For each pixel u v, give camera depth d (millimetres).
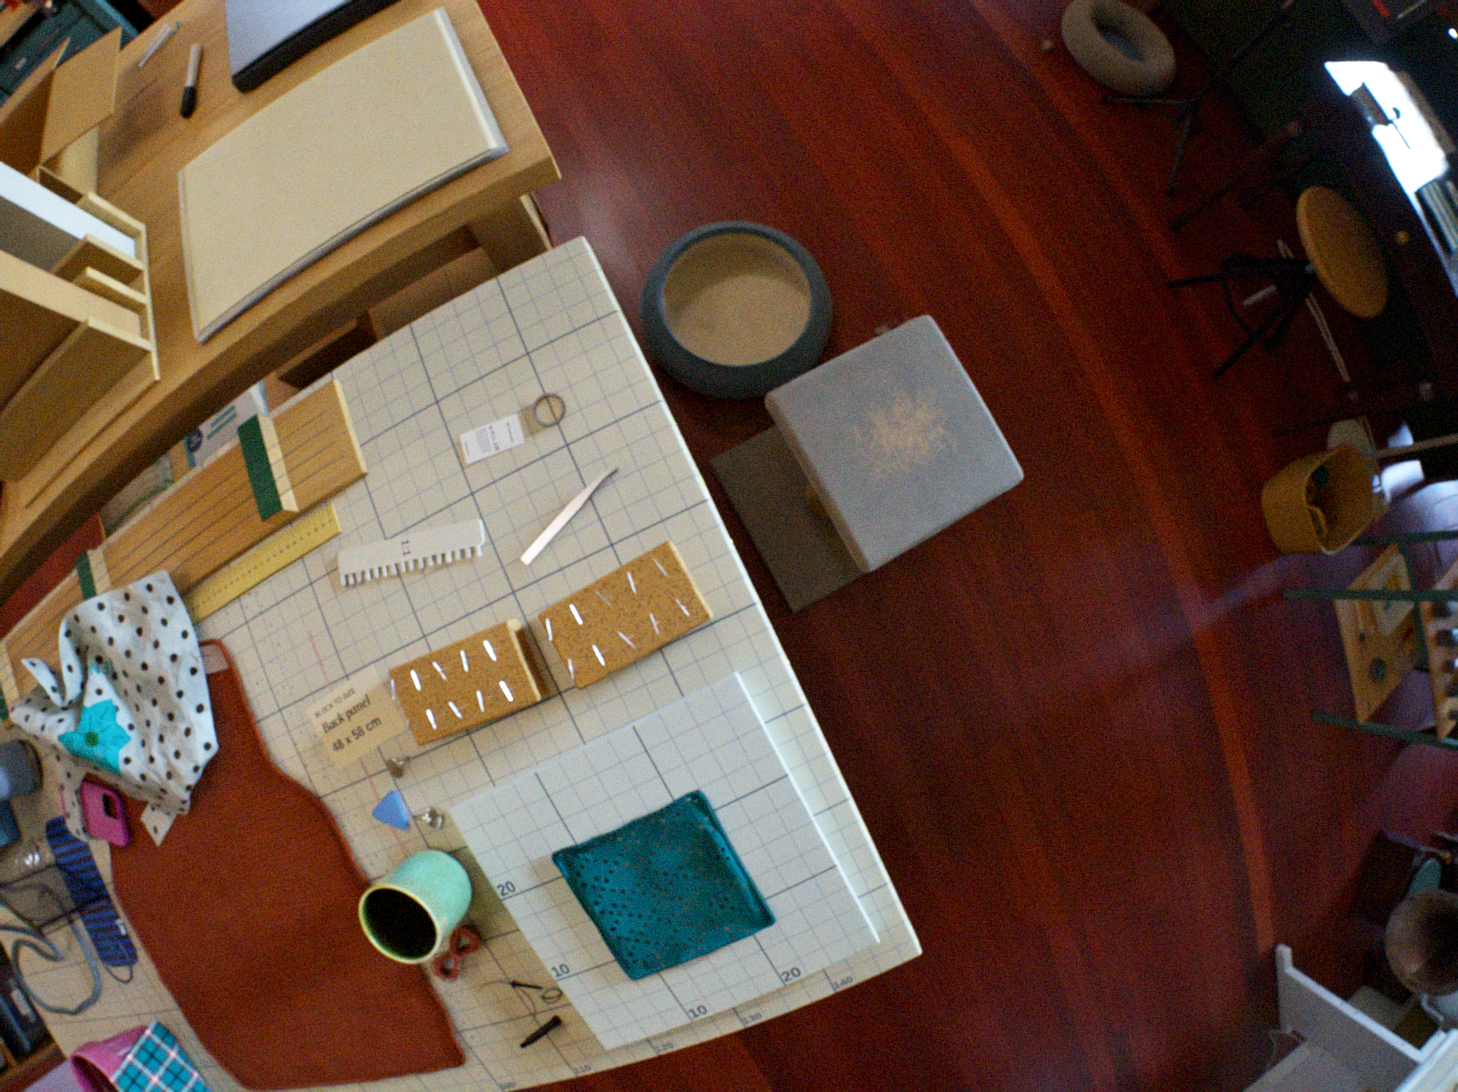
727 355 1311
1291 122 826
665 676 528
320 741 526
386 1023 509
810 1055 1286
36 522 441
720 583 531
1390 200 698
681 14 1389
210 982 508
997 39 1388
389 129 434
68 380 380
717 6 1390
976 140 1372
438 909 435
